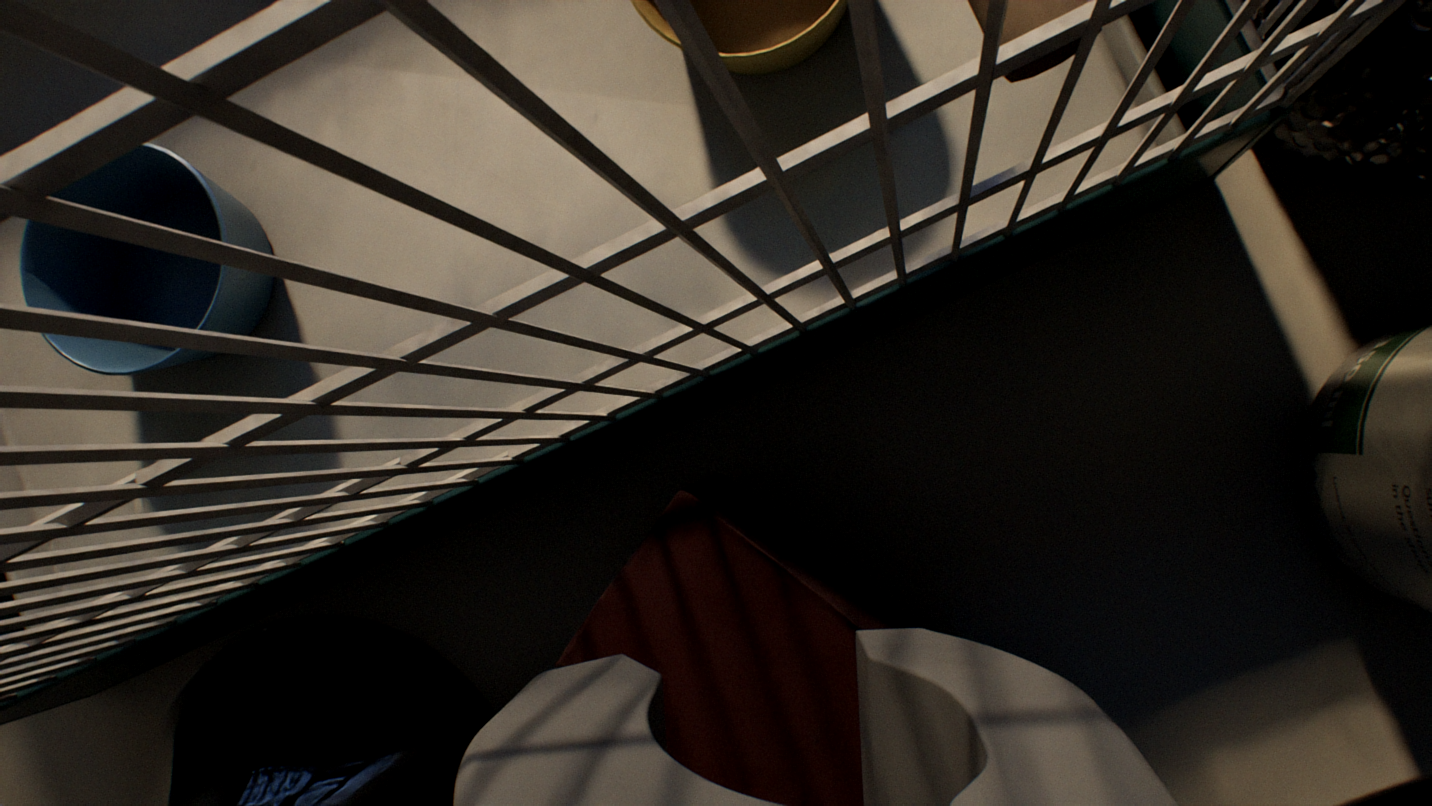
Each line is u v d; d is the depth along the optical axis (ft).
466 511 0.857
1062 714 0.427
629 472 0.938
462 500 0.775
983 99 0.358
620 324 0.915
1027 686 0.461
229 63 0.168
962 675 0.482
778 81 0.897
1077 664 0.869
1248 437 0.851
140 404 0.295
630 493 0.937
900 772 0.518
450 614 0.963
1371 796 0.830
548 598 0.948
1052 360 0.878
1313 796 0.835
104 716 1.020
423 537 0.910
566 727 0.454
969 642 0.557
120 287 0.985
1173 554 0.858
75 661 0.784
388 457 0.949
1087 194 0.674
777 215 0.894
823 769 0.735
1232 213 0.858
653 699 0.489
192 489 0.415
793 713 0.739
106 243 0.971
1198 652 0.853
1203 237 0.861
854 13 0.247
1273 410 0.848
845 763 0.732
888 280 0.690
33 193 0.176
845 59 0.888
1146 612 0.861
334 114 0.967
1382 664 0.829
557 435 0.726
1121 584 0.864
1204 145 0.676
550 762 0.417
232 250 0.229
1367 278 0.839
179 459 0.387
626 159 0.918
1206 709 0.851
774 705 0.741
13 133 1.024
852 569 0.902
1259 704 0.844
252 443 0.400
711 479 0.855
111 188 0.943
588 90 0.926
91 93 1.011
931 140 0.874
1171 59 0.798
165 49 0.999
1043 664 0.873
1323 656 0.837
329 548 0.753
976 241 0.682
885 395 0.901
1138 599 0.862
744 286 0.486
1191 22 0.732
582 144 0.251
